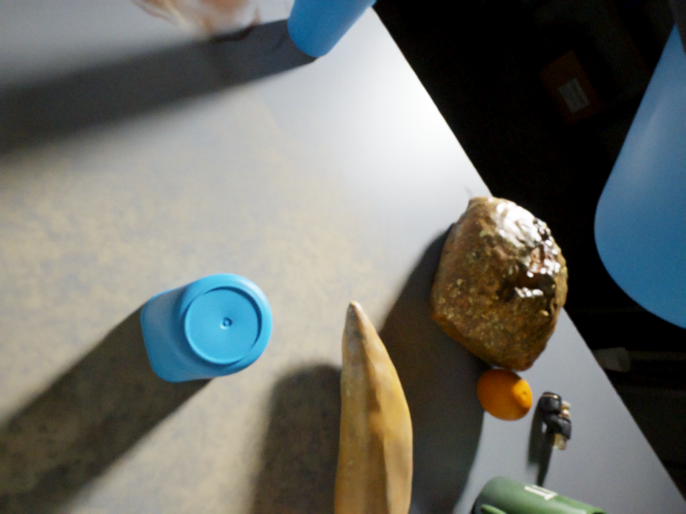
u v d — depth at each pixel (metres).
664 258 0.062
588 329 1.283
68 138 0.244
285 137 0.329
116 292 0.240
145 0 0.289
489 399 0.347
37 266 0.222
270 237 0.302
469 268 0.334
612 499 0.460
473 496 0.351
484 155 1.714
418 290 0.370
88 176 0.245
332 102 0.365
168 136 0.277
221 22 0.319
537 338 0.339
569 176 2.082
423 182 0.407
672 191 0.052
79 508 0.209
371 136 0.382
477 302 0.325
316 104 0.354
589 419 0.470
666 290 0.070
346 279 0.330
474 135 1.707
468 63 1.806
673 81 0.051
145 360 0.240
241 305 0.179
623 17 1.756
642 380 0.944
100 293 0.235
